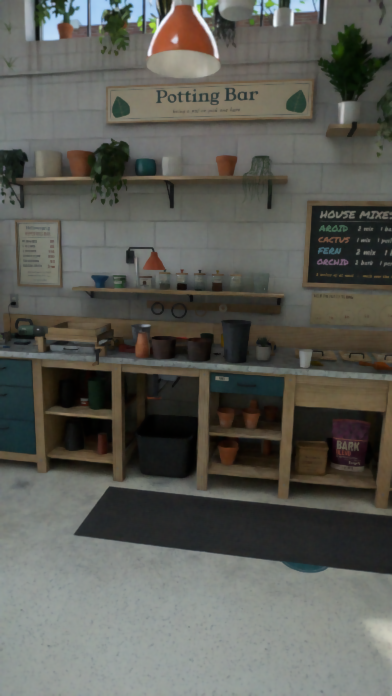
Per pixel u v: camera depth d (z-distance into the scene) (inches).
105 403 142.34
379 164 131.21
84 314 154.62
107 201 146.41
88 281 152.29
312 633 81.07
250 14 74.46
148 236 146.23
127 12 84.11
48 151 138.15
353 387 118.35
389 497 127.56
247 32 130.73
